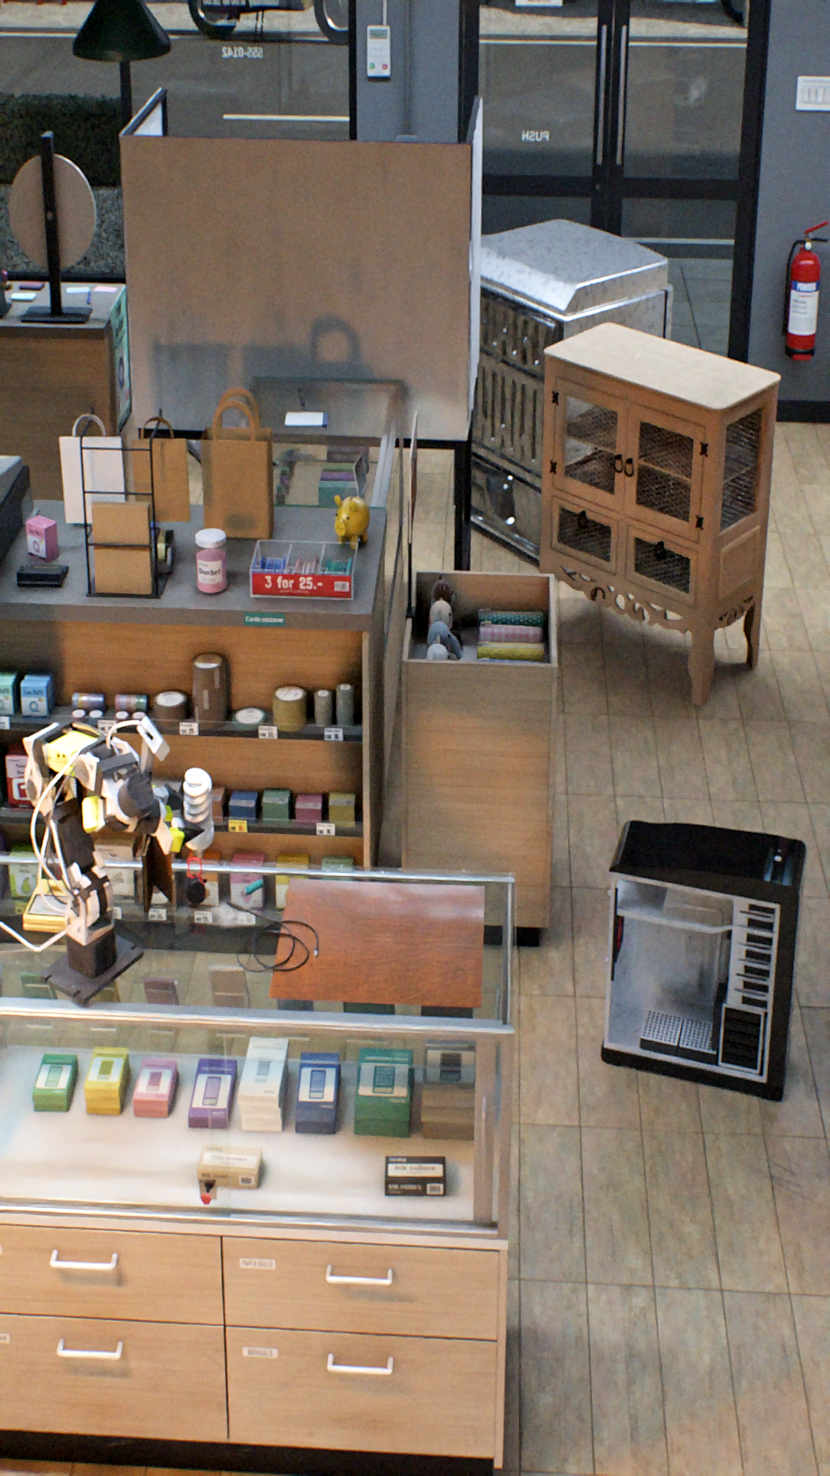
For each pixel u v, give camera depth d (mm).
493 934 5602
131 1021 3587
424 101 8826
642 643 7251
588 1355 4295
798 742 6620
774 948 4882
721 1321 4381
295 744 5408
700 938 5148
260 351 6722
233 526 5521
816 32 8606
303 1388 3861
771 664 7109
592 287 7389
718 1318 4388
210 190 6543
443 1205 3782
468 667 5283
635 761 6509
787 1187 4753
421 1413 3862
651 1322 4378
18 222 7178
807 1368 4264
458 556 6942
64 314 7248
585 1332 4352
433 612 5581
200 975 5486
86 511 5265
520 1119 4966
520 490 7813
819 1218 4661
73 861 3598
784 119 8746
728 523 6815
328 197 6513
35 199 7143
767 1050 4986
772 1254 4559
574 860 5994
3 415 7315
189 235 6605
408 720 5350
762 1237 4607
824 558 7903
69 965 3671
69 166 7092
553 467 7058
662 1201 4710
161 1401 3897
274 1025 3570
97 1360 3871
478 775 5394
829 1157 4847
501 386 7771
